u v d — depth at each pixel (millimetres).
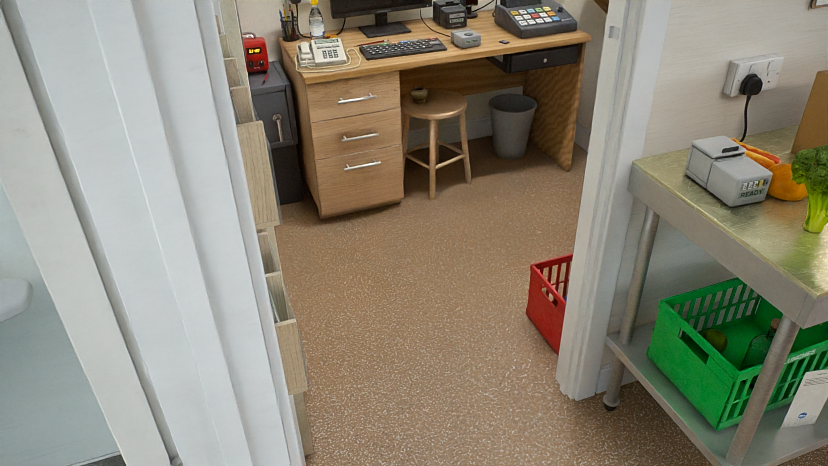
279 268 1585
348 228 3034
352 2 2986
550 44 2948
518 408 2132
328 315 2532
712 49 1575
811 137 1605
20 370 1639
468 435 2046
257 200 769
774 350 1377
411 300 2596
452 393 2191
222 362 685
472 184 3349
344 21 3088
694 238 1497
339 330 2460
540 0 3119
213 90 555
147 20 496
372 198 3066
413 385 2224
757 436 1659
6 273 1492
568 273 2463
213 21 526
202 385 692
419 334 2433
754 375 1576
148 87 511
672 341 1763
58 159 539
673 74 1573
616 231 1775
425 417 2109
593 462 1953
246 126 716
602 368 2114
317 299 2613
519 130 3440
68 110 510
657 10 1438
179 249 597
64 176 548
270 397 753
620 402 2142
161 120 529
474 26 3148
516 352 2344
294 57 2829
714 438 1657
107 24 477
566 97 3280
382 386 2223
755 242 1346
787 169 1465
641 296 1852
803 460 1939
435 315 2519
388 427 2079
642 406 2126
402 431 2065
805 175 1291
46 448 1798
